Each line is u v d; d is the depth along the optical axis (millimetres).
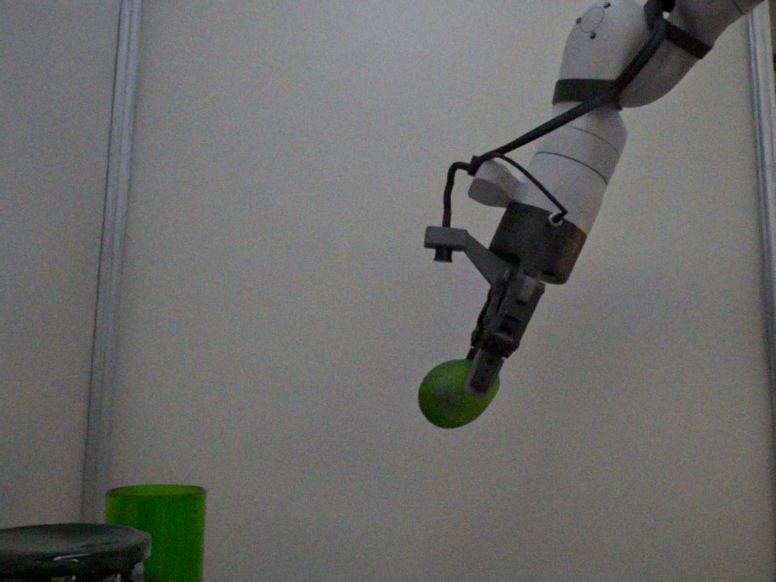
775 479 867
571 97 619
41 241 642
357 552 809
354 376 837
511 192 616
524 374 857
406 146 885
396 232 868
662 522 846
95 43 769
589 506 841
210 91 872
